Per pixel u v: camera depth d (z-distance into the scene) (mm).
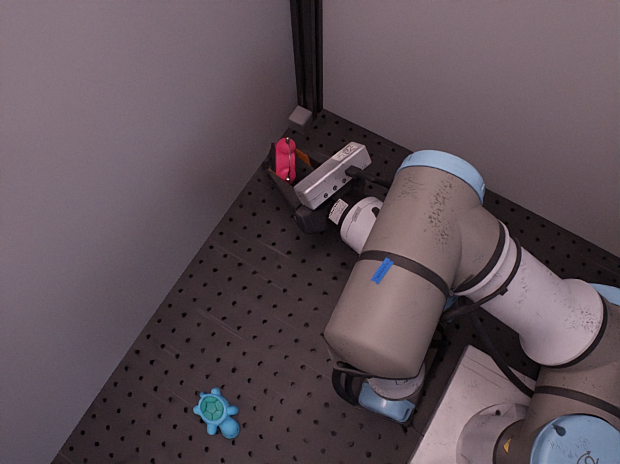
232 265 690
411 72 606
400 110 684
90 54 344
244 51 540
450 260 357
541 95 520
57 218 399
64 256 431
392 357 323
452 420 587
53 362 494
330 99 756
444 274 352
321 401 616
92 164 407
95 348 562
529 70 501
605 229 644
